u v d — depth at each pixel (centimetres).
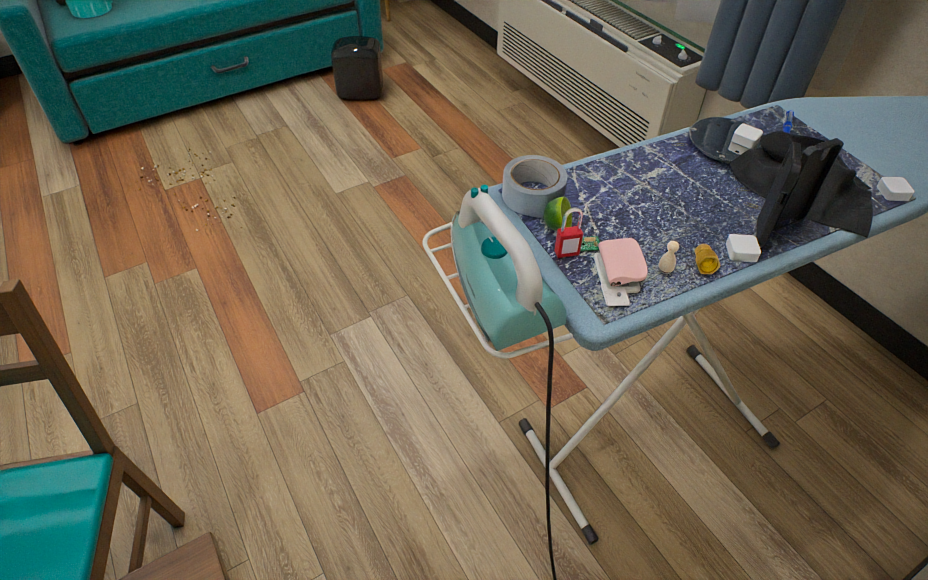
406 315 207.2
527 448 174.3
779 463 171.0
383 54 329.8
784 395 185.9
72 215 241.9
